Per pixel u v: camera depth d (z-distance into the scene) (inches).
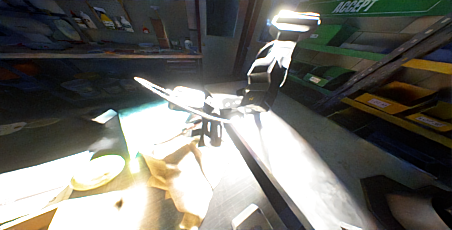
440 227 7.17
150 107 17.69
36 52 33.60
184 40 67.94
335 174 11.56
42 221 5.91
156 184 9.09
